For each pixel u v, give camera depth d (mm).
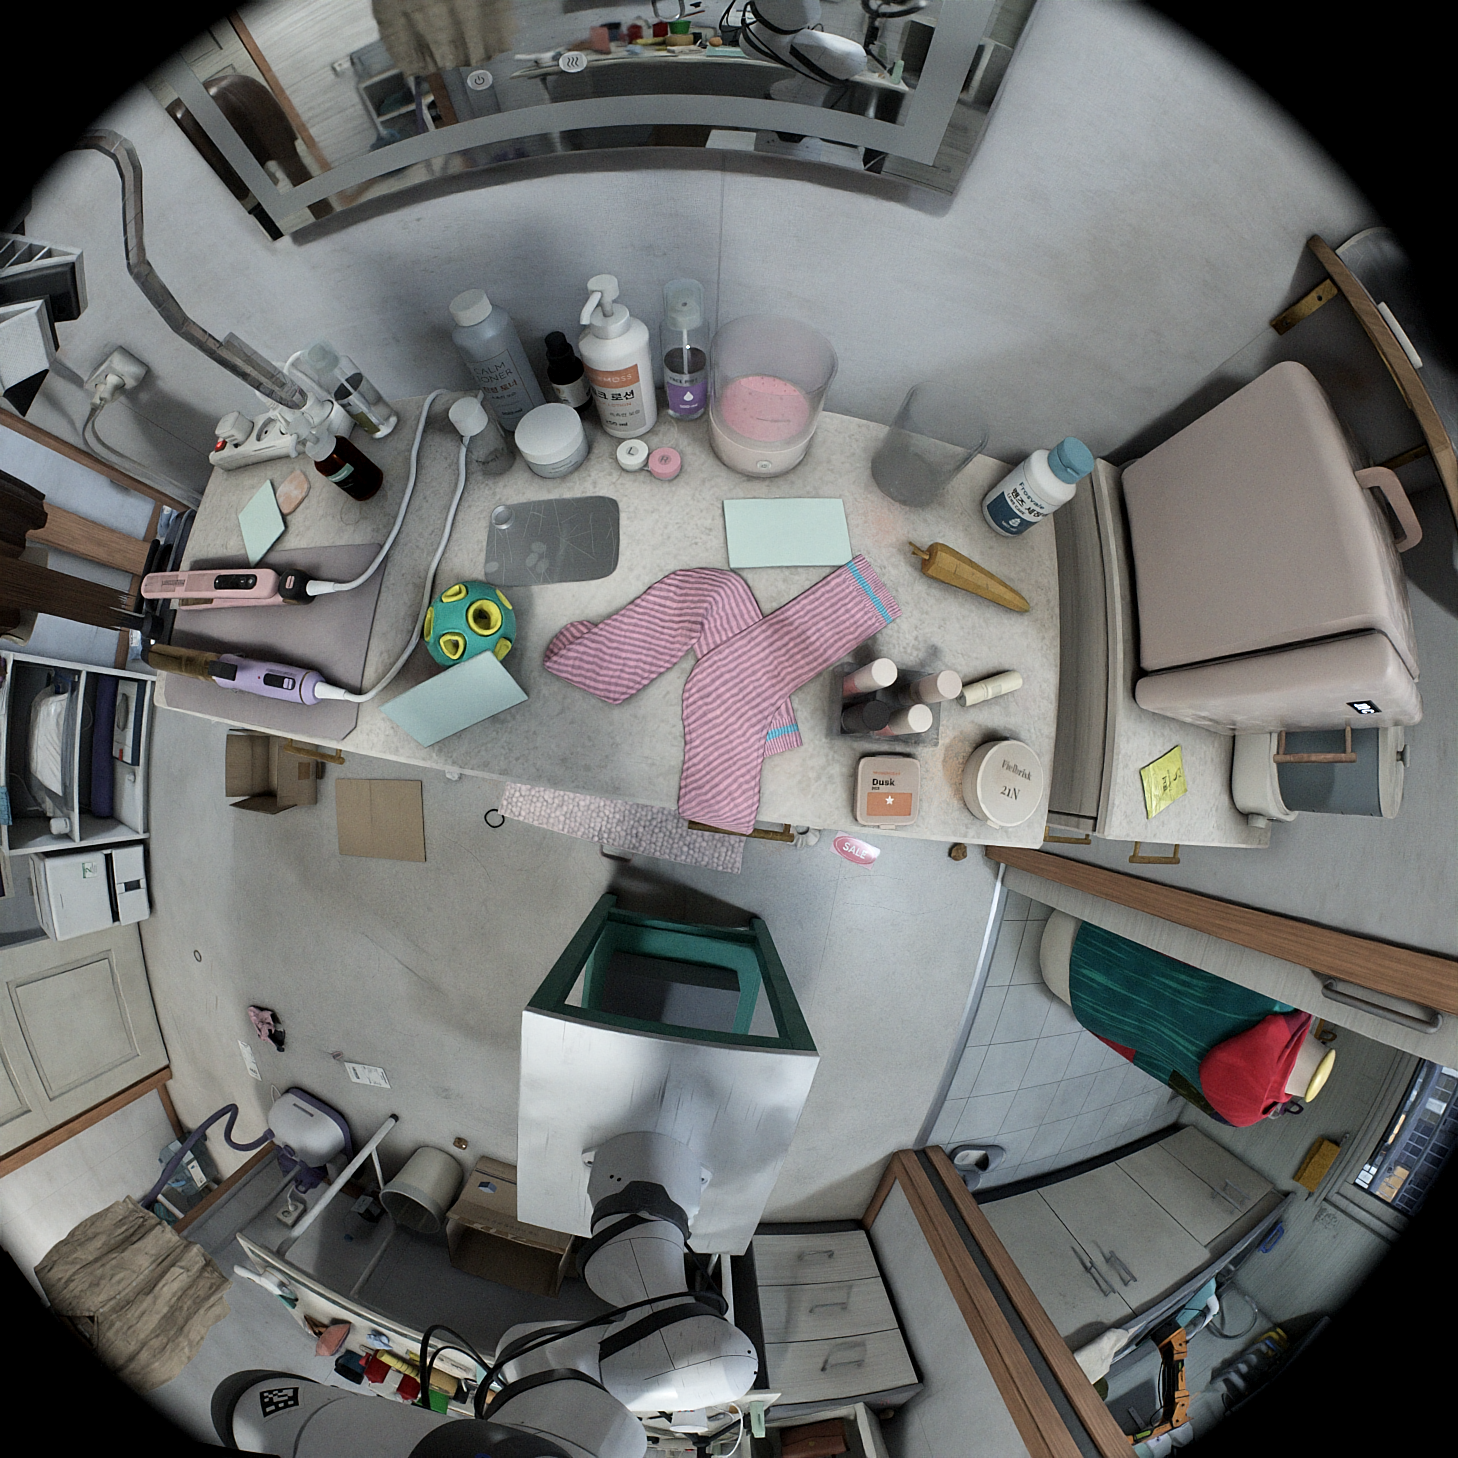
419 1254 895
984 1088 1105
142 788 1095
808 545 400
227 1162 1080
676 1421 296
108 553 913
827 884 1128
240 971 1119
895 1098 1107
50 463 480
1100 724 368
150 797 1138
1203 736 338
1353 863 199
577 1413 101
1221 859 436
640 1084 536
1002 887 1122
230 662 358
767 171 186
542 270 296
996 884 1126
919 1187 918
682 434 408
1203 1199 549
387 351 381
